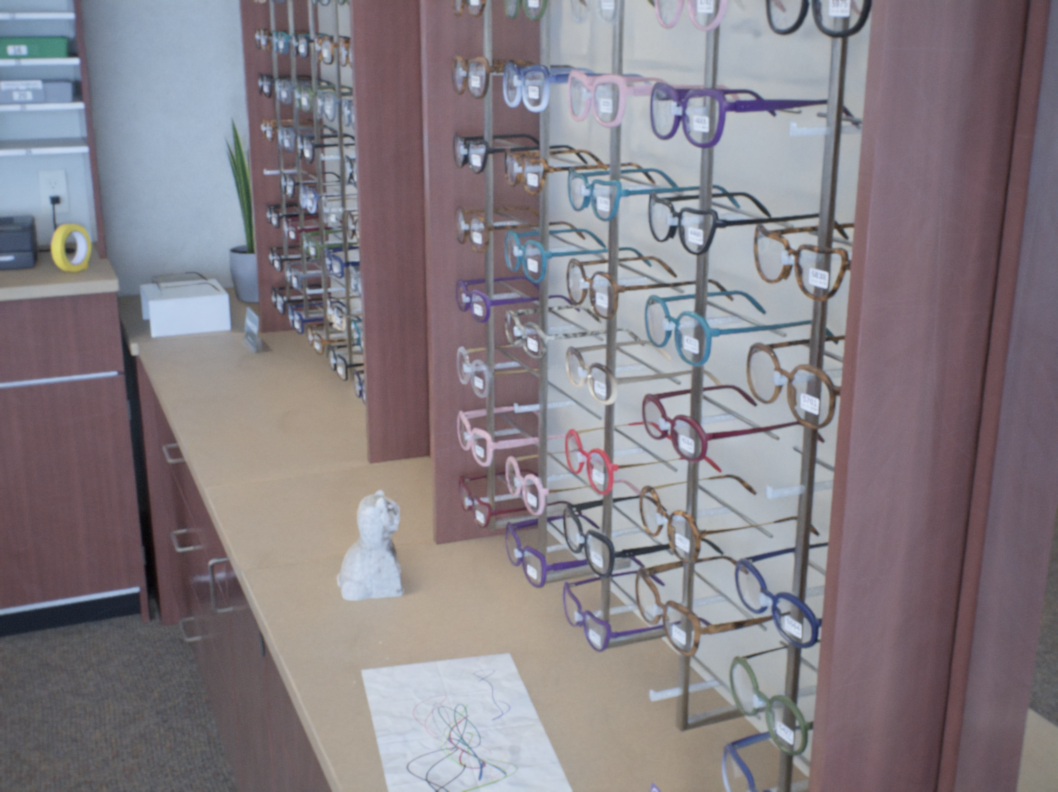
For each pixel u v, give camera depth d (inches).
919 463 37.88
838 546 37.81
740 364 55.35
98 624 129.93
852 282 35.68
